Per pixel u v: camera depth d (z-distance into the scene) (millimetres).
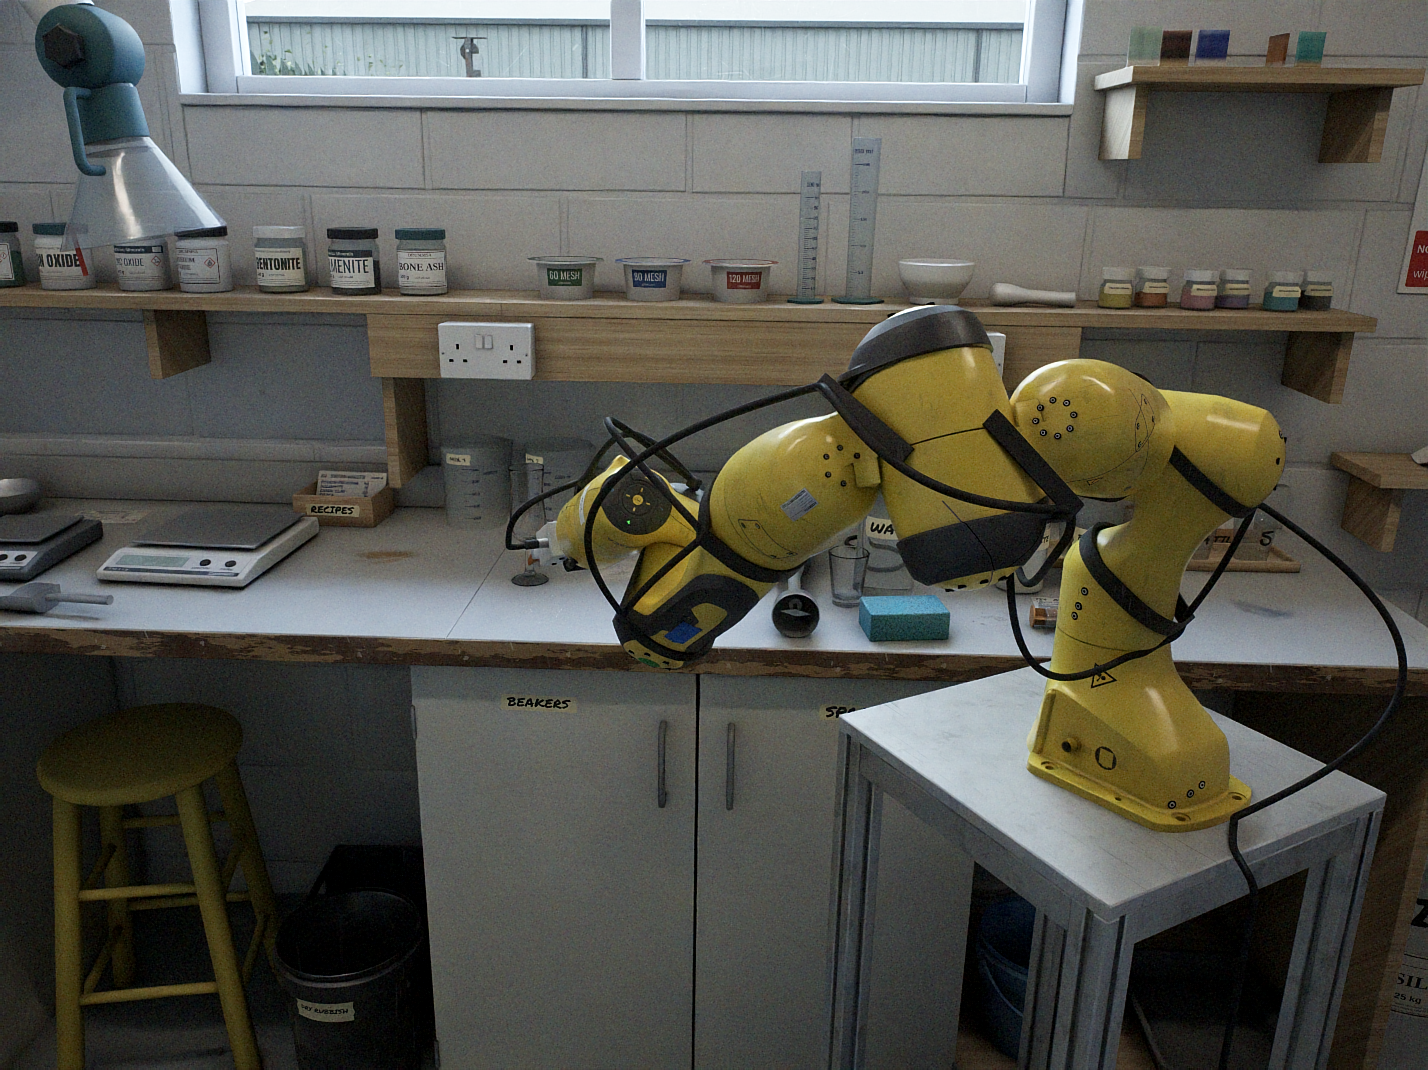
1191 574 1792
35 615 1567
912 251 1934
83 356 2054
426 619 1572
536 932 1664
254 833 2088
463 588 1689
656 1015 1699
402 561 1801
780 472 850
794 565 963
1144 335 1962
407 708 2240
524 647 1506
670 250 1952
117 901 2072
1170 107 1847
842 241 1934
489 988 1698
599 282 1973
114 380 2066
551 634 1527
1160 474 1030
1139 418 846
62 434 2104
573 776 1583
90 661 2154
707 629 1049
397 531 1949
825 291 1961
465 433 2066
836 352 1794
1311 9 1794
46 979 2045
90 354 2053
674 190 1922
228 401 2067
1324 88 1731
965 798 1095
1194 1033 1900
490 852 1626
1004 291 1812
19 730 1947
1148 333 1961
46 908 2037
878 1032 1691
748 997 1682
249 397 2063
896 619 1510
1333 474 2018
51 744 1867
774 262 1844
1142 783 1071
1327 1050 1205
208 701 2256
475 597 1655
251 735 2275
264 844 2351
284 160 1935
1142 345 1964
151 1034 2031
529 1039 1723
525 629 1542
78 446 2110
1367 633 1569
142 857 2374
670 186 1919
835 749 1552
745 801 1583
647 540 1110
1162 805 1060
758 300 1836
